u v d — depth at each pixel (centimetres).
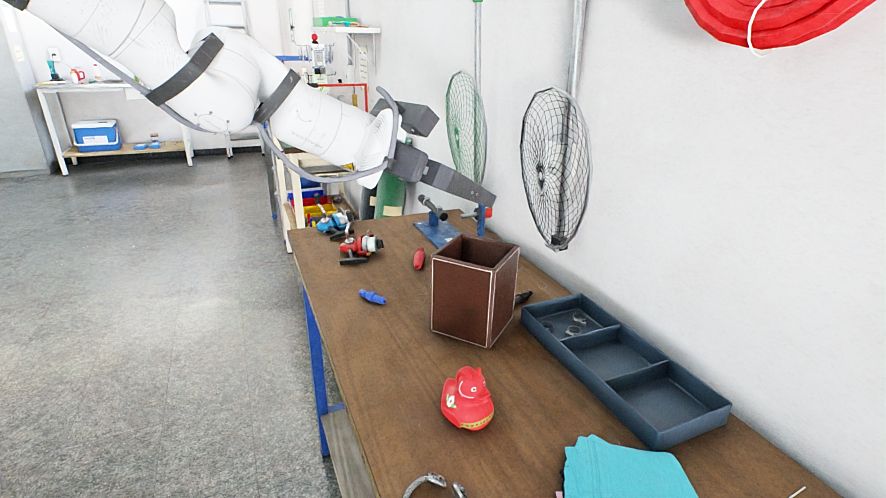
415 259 116.2
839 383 61.6
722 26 59.4
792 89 61.6
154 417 184.5
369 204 210.1
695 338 81.4
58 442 171.9
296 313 255.1
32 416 182.8
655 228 85.9
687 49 74.7
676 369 79.4
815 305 62.9
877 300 56.4
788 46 61.2
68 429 177.6
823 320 62.2
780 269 66.4
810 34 52.9
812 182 61.0
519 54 116.9
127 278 284.7
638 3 82.0
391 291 106.4
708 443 68.7
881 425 57.8
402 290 107.0
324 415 161.1
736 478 63.3
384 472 62.7
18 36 445.8
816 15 49.7
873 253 56.1
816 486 62.4
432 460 64.7
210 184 458.3
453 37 148.2
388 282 110.2
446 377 80.4
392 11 195.2
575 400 76.2
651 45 80.8
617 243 95.4
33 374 204.7
